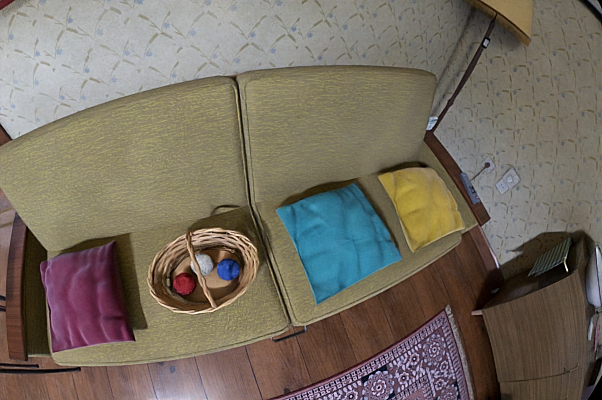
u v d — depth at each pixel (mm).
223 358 945
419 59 1085
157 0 602
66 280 568
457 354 836
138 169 672
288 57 955
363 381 849
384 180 854
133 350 588
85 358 548
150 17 647
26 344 481
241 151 753
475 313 929
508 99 776
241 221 847
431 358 859
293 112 699
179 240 703
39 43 529
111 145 603
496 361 631
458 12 771
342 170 910
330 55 988
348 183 936
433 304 1039
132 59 760
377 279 724
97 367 852
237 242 727
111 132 583
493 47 734
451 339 898
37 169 557
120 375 849
